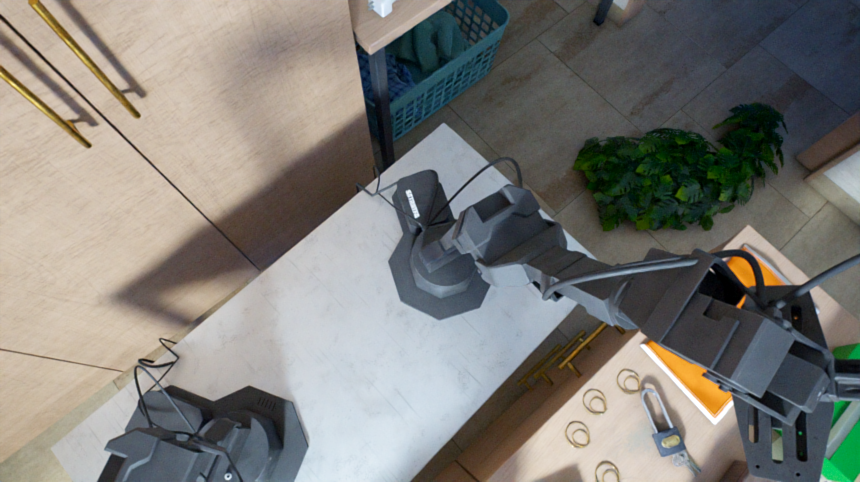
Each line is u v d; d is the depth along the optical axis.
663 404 0.845
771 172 1.867
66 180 0.851
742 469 0.781
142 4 0.716
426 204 1.003
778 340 0.313
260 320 0.971
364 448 0.900
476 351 0.962
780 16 2.117
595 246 1.751
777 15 2.118
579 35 2.057
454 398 0.932
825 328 0.896
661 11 2.110
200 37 0.819
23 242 0.888
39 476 1.467
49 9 0.641
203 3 0.778
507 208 0.585
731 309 0.328
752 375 0.312
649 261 0.389
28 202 0.833
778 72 2.020
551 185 1.825
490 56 1.854
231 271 1.482
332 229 1.037
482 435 1.407
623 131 1.910
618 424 0.833
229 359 0.945
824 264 1.751
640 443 0.824
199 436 0.686
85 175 0.870
